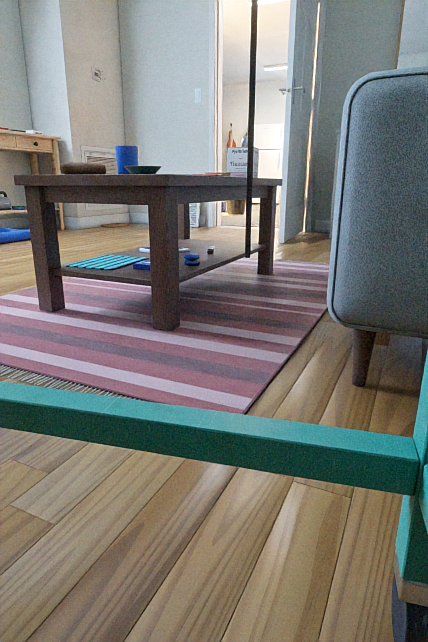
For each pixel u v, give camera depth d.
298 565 0.486
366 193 0.760
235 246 1.917
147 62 4.117
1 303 1.517
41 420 0.421
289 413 0.809
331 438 0.362
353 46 3.360
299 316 1.381
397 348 1.132
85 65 3.811
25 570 0.479
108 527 0.539
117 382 0.918
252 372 0.969
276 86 8.853
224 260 1.567
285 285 1.804
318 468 0.358
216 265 1.506
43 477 0.630
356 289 0.813
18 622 0.422
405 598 0.370
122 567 0.483
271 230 1.950
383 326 0.821
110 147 4.250
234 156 1.803
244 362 1.023
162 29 3.968
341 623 0.422
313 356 1.077
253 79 0.350
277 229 4.049
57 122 3.788
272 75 8.418
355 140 0.751
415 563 0.358
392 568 0.483
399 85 0.700
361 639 0.407
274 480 0.626
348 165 0.770
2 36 3.543
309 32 3.175
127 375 0.951
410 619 0.367
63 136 3.801
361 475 0.350
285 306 1.494
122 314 1.395
